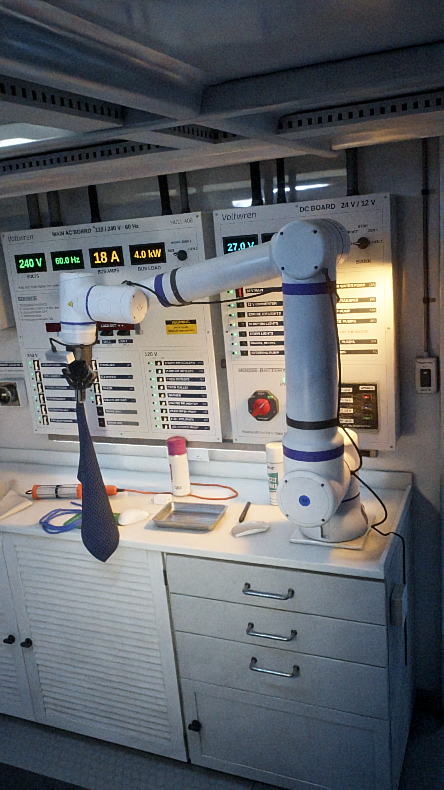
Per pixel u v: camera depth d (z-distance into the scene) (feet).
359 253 6.193
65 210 7.841
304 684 6.182
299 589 5.922
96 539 6.380
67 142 3.663
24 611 7.418
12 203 8.105
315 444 5.283
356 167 6.230
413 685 7.495
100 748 7.636
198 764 7.000
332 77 2.976
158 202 7.347
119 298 5.725
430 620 7.423
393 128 5.332
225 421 7.433
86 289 5.897
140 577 6.650
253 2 2.107
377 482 7.171
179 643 6.648
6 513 7.312
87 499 6.315
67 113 2.991
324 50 2.778
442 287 6.314
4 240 7.741
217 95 3.199
